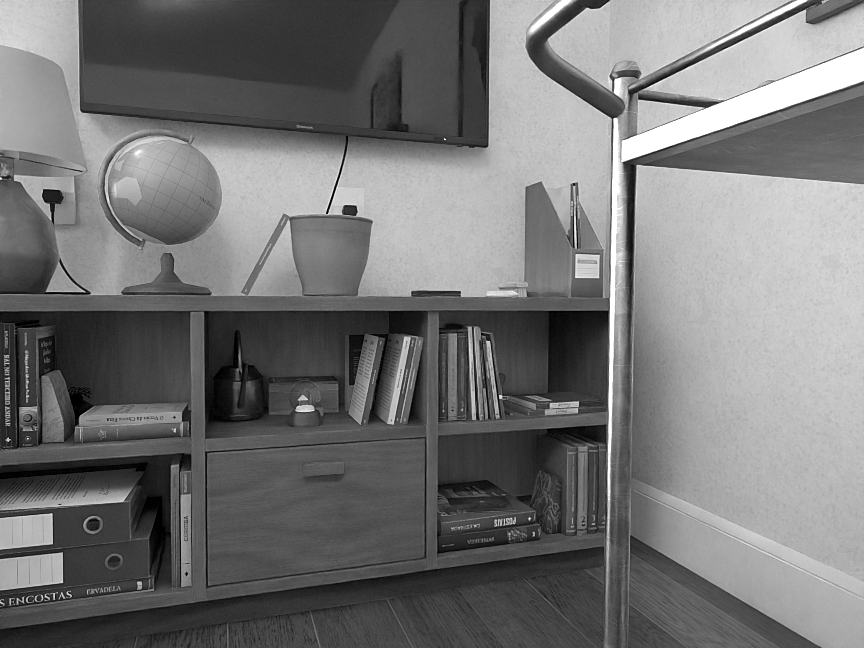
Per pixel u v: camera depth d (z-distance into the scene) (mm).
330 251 1276
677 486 1571
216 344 1499
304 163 1576
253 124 1465
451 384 1365
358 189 1612
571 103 1806
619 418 470
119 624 1189
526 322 1756
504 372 1740
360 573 1293
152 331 1454
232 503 1210
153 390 1459
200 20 1420
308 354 1568
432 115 1601
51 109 1145
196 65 1421
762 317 1320
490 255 1744
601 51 1831
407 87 1577
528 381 1764
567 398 1510
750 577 1335
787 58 1258
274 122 1480
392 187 1649
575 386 1643
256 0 1457
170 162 1202
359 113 1542
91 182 1428
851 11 1129
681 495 1557
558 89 1791
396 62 1566
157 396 1462
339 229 1275
